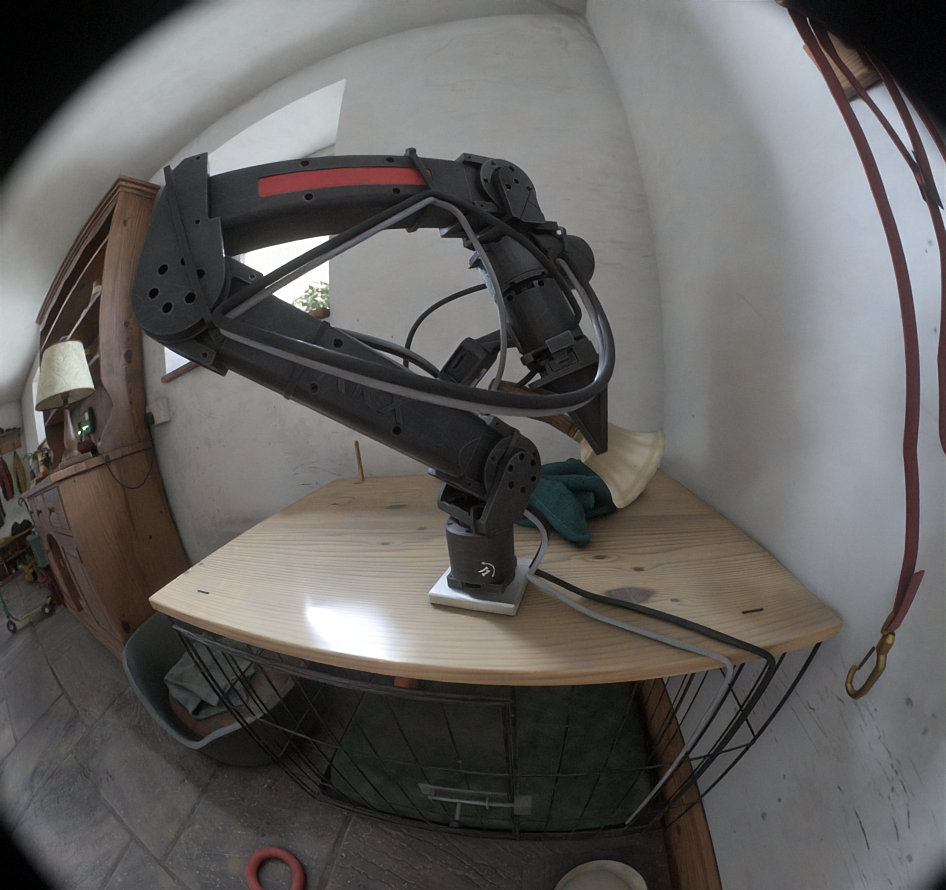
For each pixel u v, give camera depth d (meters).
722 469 0.443
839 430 0.196
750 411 0.352
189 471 0.870
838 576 0.200
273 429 0.781
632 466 0.257
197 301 0.095
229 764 0.520
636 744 0.578
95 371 0.605
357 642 0.241
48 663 0.457
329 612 0.278
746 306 0.308
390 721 0.694
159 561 0.856
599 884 0.314
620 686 0.753
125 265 0.481
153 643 0.690
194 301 0.098
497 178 0.176
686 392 0.545
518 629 0.253
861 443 0.169
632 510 0.469
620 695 0.724
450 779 0.545
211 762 0.504
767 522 0.330
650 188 0.454
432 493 0.611
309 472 0.815
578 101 0.386
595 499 0.457
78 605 0.785
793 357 0.246
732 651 0.192
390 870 0.362
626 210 0.510
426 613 0.278
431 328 0.661
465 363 0.266
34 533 1.021
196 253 0.088
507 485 0.252
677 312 0.519
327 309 0.649
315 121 0.509
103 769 0.272
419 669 0.220
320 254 0.126
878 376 0.134
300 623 0.261
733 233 0.276
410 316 0.654
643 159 0.424
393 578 0.336
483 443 0.248
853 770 0.104
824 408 0.213
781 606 0.221
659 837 0.389
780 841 0.139
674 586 0.282
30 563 0.957
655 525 0.414
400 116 0.435
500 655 0.226
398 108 0.422
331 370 0.118
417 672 0.221
